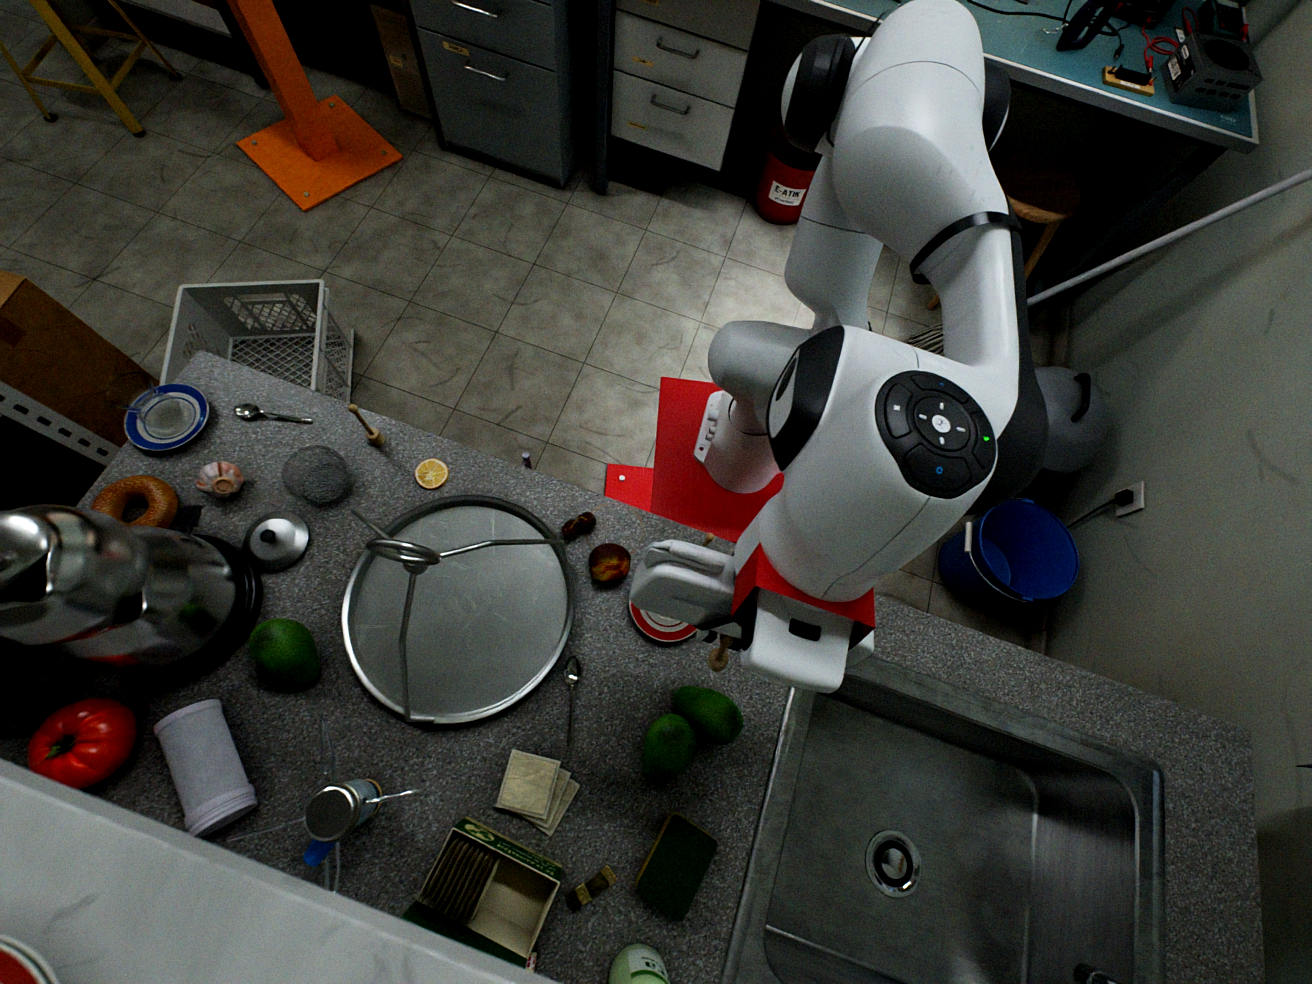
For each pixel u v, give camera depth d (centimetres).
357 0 222.6
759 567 37.1
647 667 80.8
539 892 70.0
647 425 196.6
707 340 211.5
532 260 217.5
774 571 37.2
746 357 78.4
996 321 41.2
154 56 237.7
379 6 202.3
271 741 73.3
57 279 196.3
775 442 38.2
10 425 91.7
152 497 79.8
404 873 69.6
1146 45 155.2
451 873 62.2
